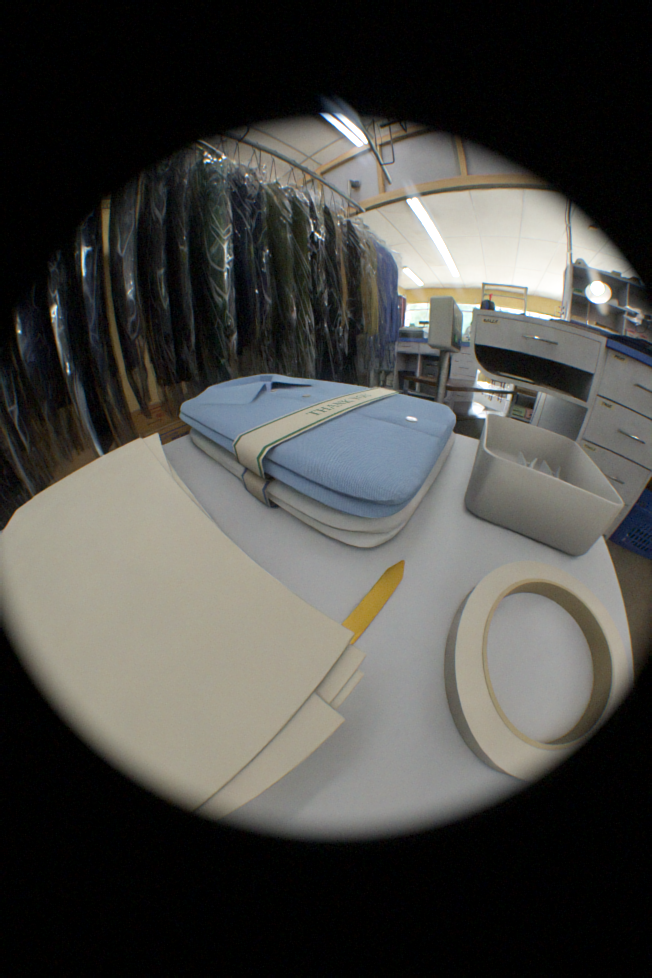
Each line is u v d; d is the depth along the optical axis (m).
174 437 1.588
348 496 0.104
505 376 0.607
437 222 1.417
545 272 1.560
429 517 0.133
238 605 0.050
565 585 0.062
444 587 0.089
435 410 0.203
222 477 0.187
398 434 0.143
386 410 0.186
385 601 0.086
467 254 2.038
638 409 0.257
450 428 0.175
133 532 0.071
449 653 0.058
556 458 0.156
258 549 0.116
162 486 0.104
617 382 0.294
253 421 0.163
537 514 0.094
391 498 0.095
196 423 0.198
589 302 0.379
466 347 2.018
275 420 0.158
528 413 1.892
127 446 0.182
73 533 0.064
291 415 0.166
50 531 0.061
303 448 0.123
